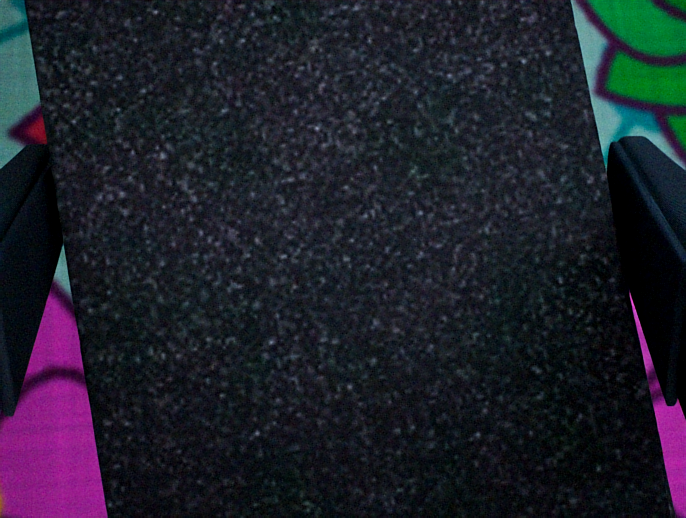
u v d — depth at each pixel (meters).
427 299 0.156
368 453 0.154
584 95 0.158
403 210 0.157
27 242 0.152
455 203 0.157
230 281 0.157
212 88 0.160
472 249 0.156
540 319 0.155
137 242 0.158
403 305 0.156
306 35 0.160
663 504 0.152
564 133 0.157
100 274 0.158
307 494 0.154
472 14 0.159
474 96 0.158
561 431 0.153
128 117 0.160
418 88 0.158
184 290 0.157
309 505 0.154
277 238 0.157
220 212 0.158
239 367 0.156
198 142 0.159
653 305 0.151
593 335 0.154
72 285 0.158
